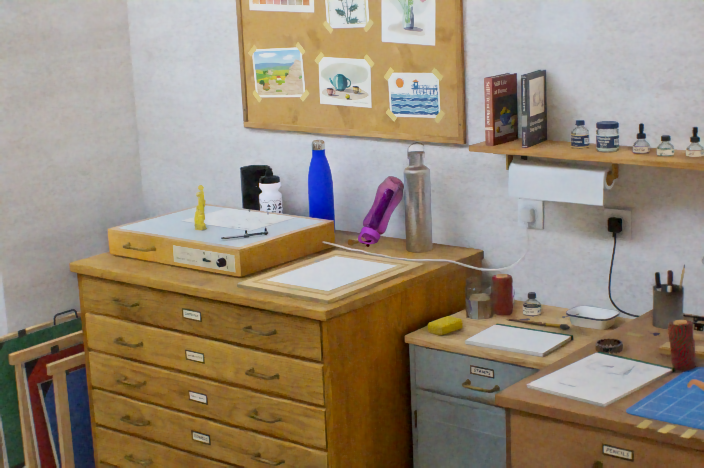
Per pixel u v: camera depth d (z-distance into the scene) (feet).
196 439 12.496
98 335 13.127
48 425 13.921
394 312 11.870
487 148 12.026
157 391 12.723
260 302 11.502
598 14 11.664
